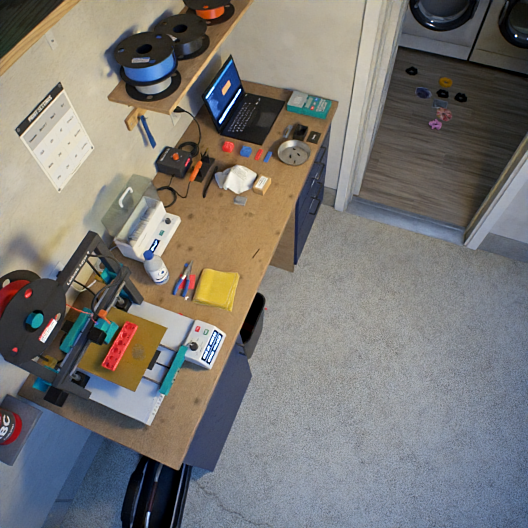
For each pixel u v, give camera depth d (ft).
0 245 3.919
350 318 8.187
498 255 8.748
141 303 5.033
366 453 6.993
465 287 8.418
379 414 7.295
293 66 6.725
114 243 5.691
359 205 9.469
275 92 7.062
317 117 6.708
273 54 6.667
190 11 5.486
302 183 6.086
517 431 7.050
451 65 11.812
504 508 6.484
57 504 6.293
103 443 7.196
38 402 4.673
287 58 6.638
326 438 7.135
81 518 6.620
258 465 6.962
